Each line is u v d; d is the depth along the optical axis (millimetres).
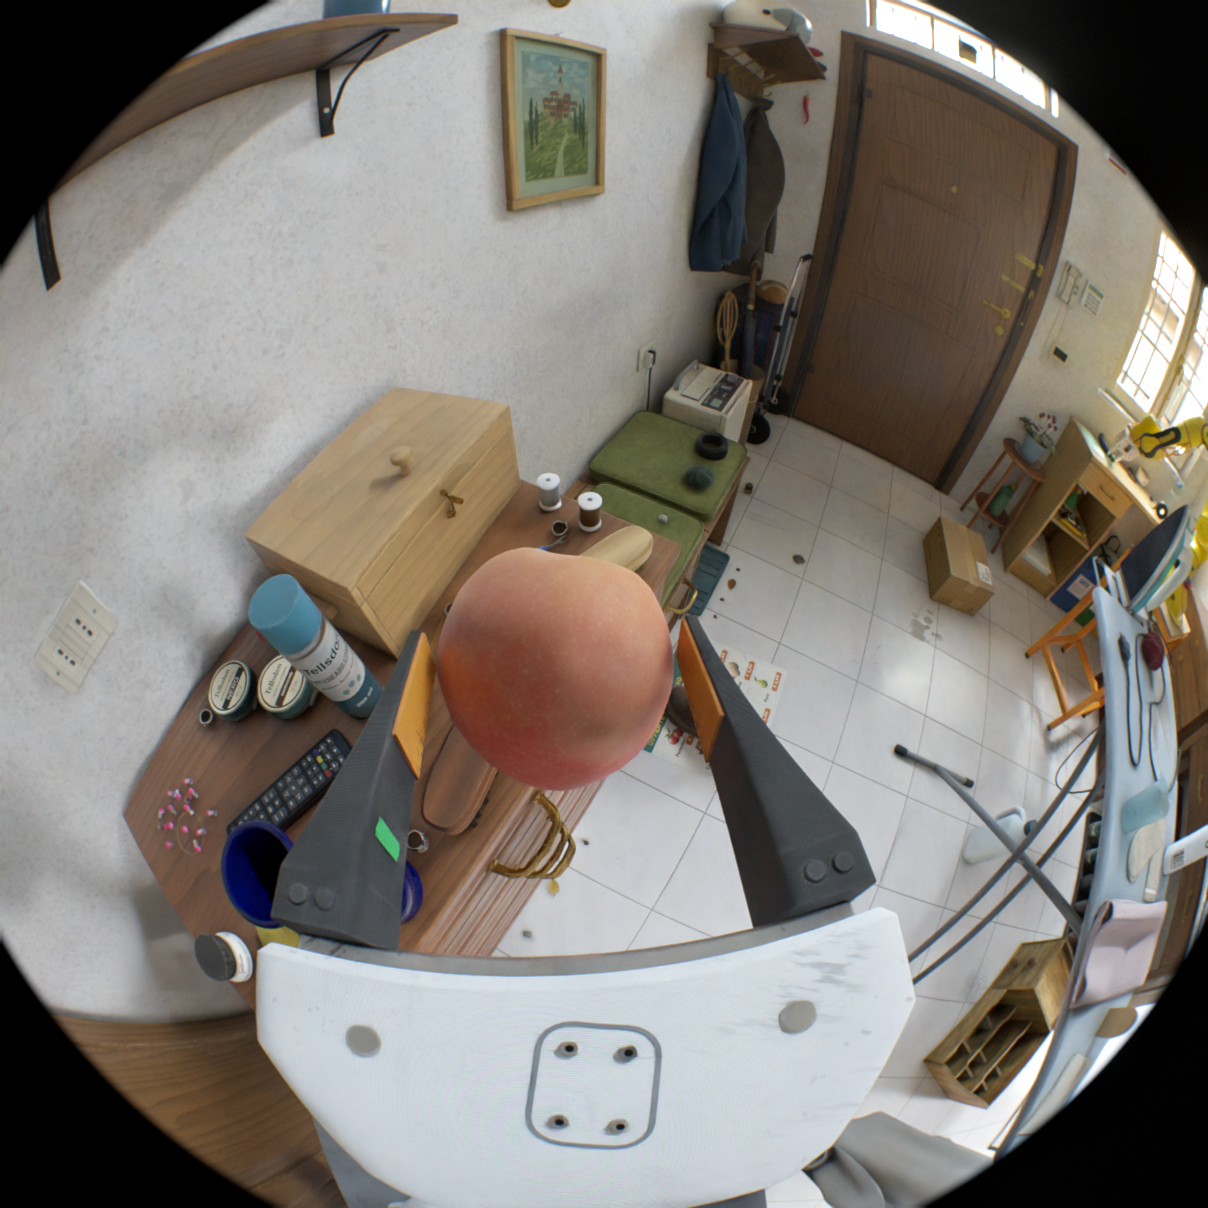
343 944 62
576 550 567
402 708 106
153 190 118
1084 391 1026
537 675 116
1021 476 1502
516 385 849
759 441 1996
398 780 99
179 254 204
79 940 177
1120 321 631
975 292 1128
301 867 67
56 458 180
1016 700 1304
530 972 63
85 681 276
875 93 643
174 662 412
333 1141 168
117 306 172
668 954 66
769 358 1731
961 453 1722
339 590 385
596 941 978
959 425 1634
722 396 1388
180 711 436
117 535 289
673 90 614
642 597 133
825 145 1003
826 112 857
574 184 628
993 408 1449
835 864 69
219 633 476
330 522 414
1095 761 1091
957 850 1029
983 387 1418
